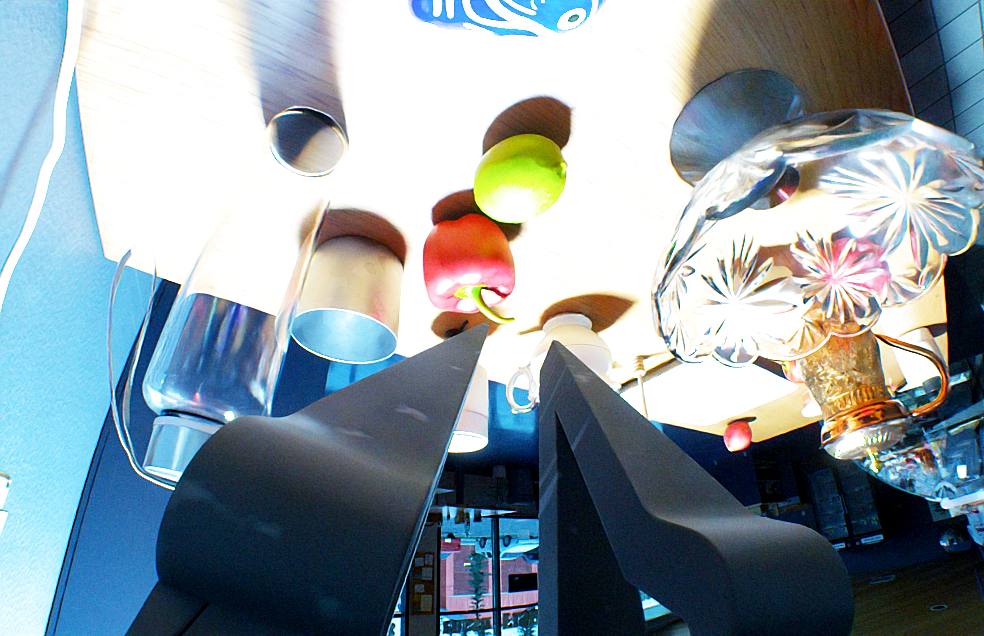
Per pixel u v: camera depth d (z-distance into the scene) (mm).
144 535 470
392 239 379
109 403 515
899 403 363
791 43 214
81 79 205
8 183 180
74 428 389
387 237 377
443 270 319
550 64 242
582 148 299
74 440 394
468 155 303
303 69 234
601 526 73
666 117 273
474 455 4771
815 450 6585
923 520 5174
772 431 1081
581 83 253
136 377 563
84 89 212
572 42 229
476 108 269
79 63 195
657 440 66
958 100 986
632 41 226
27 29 145
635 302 477
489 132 287
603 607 63
